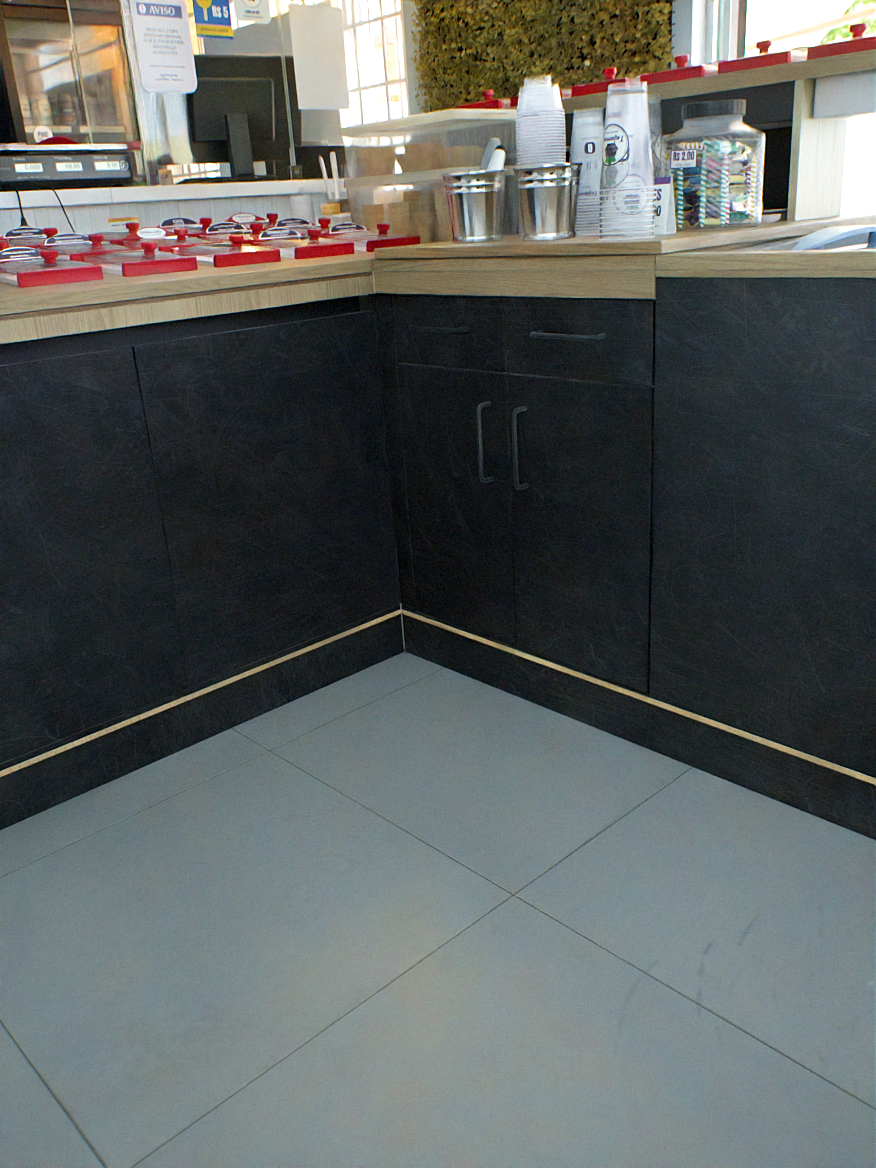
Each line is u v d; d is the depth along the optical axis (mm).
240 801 1809
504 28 2834
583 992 1321
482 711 2071
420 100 3148
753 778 1724
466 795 1780
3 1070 1260
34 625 1730
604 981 1337
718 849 1588
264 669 2097
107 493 1769
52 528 1714
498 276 1815
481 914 1479
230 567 1982
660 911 1460
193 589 1935
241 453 1941
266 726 2070
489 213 1932
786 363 1460
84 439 1718
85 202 2726
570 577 1905
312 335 1995
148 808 1807
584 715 1987
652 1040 1239
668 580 1735
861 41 1767
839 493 1458
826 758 1605
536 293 1762
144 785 1882
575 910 1474
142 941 1471
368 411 2137
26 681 1742
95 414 1722
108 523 1783
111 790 1873
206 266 1942
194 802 1816
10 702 1731
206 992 1365
